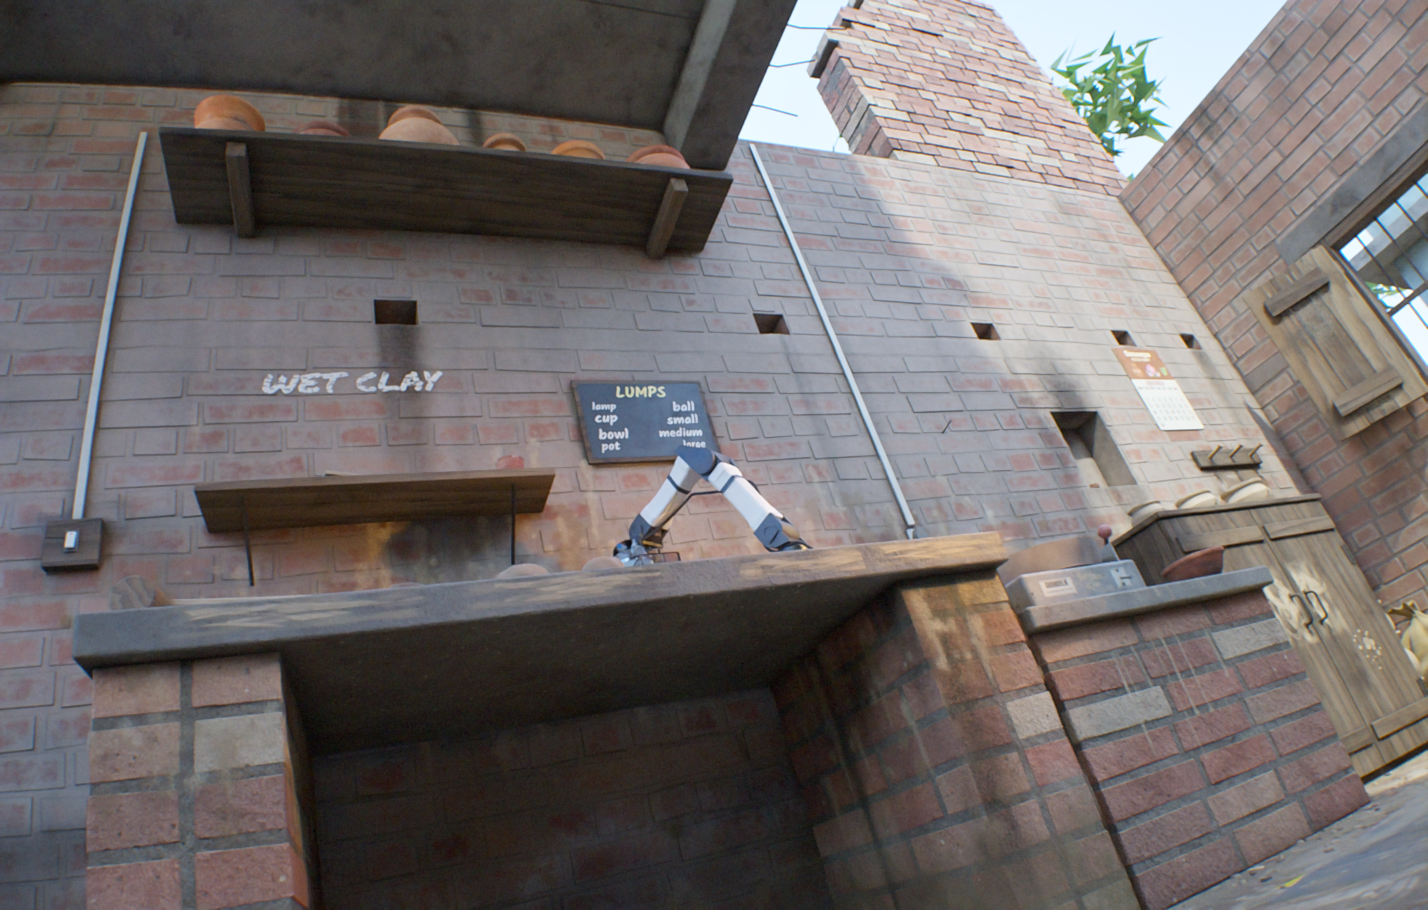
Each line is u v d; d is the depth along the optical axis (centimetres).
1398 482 314.6
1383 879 97.3
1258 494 272.0
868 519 253.4
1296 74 339.9
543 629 132.0
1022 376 319.4
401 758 173.7
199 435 196.9
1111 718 159.9
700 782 192.2
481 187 247.8
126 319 206.6
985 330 335.9
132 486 184.4
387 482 185.8
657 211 274.5
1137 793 152.1
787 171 342.6
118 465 185.8
